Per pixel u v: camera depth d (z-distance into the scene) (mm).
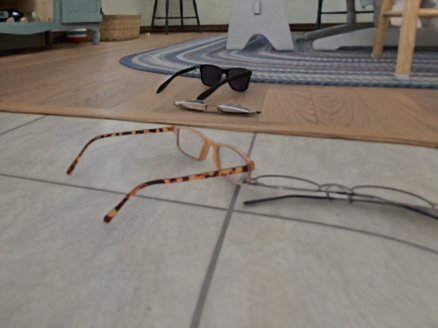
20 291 222
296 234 273
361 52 1583
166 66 1219
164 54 1644
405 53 886
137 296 215
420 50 1594
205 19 4562
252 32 1811
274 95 765
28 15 1963
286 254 250
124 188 355
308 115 604
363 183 353
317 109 642
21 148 476
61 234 280
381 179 362
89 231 283
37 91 867
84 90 861
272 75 997
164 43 2513
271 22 1784
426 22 1601
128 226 289
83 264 244
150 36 3663
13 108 683
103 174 389
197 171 391
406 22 904
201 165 407
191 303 209
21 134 536
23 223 296
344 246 259
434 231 285
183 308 206
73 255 254
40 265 244
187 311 204
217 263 242
